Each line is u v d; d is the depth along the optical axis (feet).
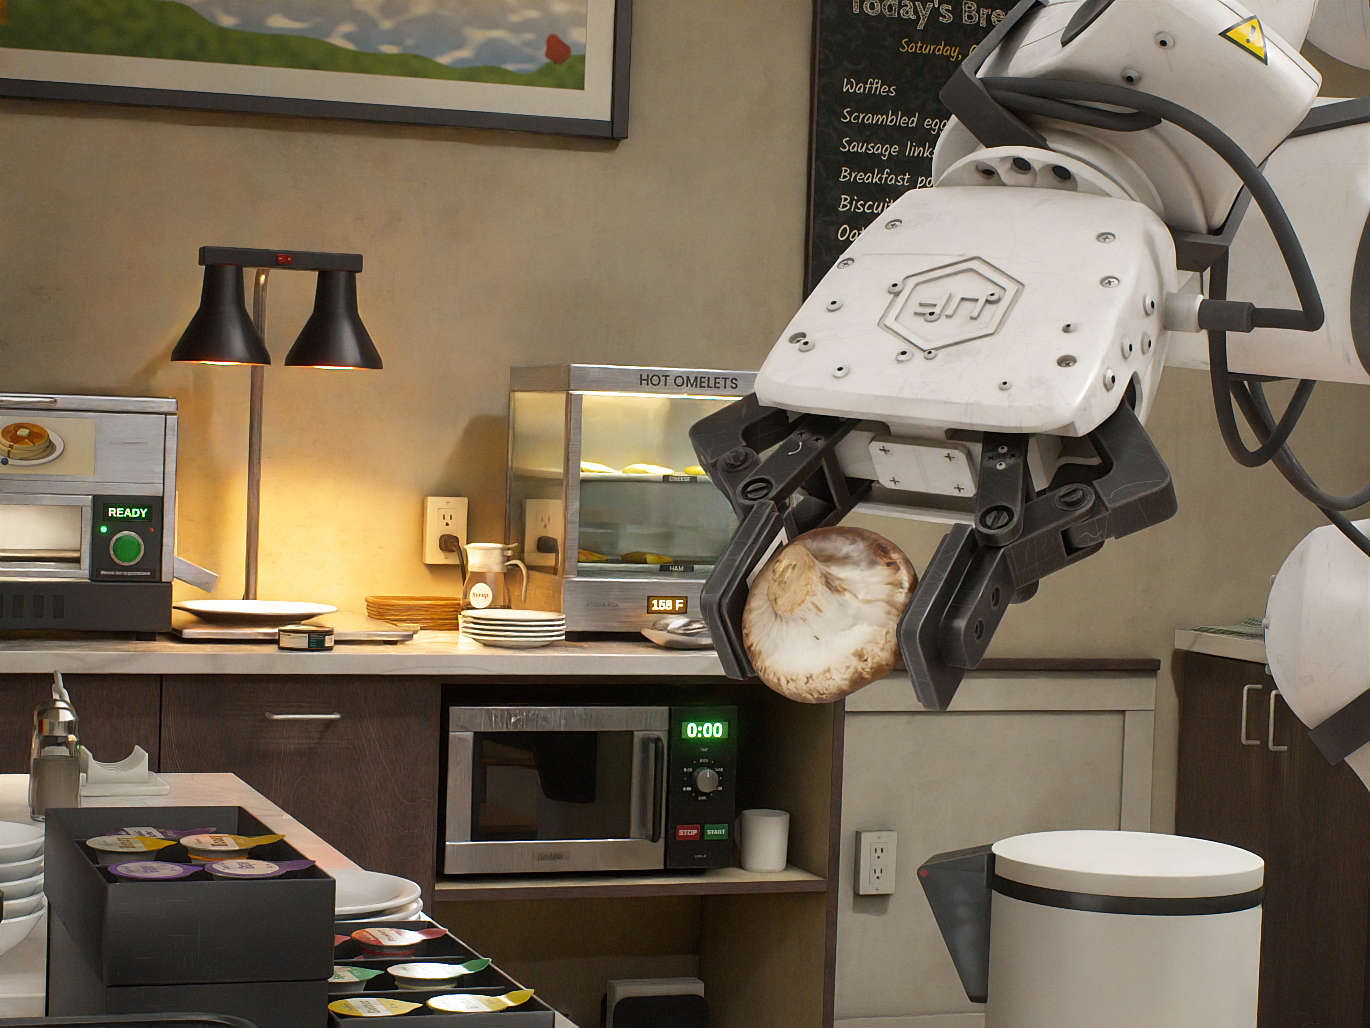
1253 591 17.401
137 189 14.940
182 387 15.067
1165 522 17.166
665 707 14.160
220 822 5.141
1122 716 17.104
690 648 14.121
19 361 14.764
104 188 14.880
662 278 15.981
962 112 2.657
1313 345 2.927
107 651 12.860
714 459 2.555
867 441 2.512
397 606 15.160
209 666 13.006
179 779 8.426
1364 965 15.016
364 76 15.245
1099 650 17.045
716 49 16.037
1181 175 2.620
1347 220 2.850
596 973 15.978
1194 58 2.516
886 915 16.614
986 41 2.670
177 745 13.101
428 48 15.361
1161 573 17.171
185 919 4.287
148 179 14.958
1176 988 10.813
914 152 16.415
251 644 13.546
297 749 13.299
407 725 13.479
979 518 2.356
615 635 14.962
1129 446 2.404
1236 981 10.964
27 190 14.742
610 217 15.859
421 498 15.548
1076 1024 10.866
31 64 14.630
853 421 2.505
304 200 15.254
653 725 14.141
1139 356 2.480
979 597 2.312
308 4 15.122
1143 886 10.786
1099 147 2.627
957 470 2.470
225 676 13.166
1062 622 16.950
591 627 14.386
